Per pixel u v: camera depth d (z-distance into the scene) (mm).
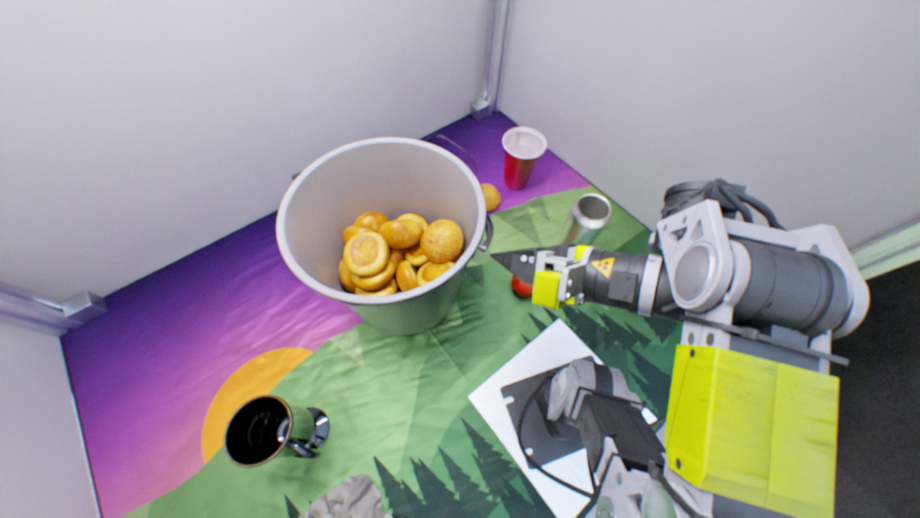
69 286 568
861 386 1072
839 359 176
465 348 592
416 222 532
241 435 408
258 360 571
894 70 359
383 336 598
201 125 522
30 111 399
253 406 415
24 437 440
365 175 538
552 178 799
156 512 466
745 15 428
